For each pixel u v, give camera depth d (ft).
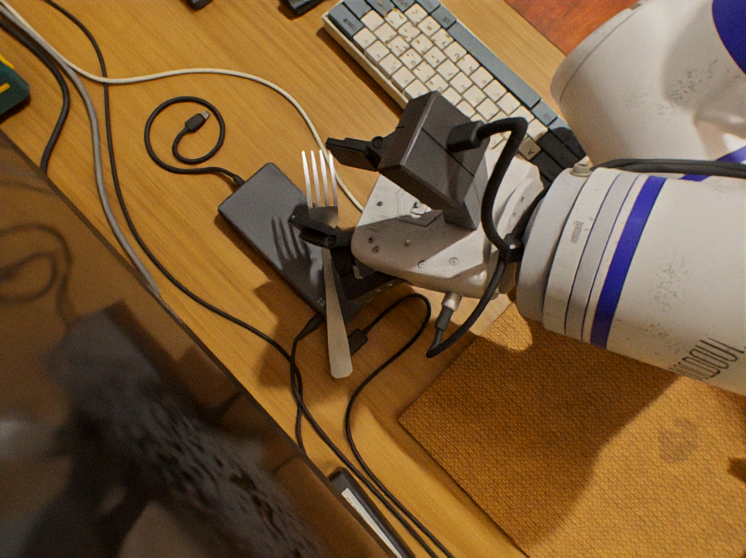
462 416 1.496
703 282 0.722
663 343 0.784
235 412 0.834
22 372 0.416
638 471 1.479
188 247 1.584
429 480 1.476
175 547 0.397
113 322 0.693
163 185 1.617
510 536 1.441
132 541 0.361
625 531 1.451
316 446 1.486
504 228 0.913
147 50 1.698
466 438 1.485
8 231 0.648
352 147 1.219
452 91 1.596
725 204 0.753
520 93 1.598
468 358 1.526
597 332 0.850
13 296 0.512
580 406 1.508
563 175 0.894
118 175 1.620
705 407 1.515
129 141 1.641
